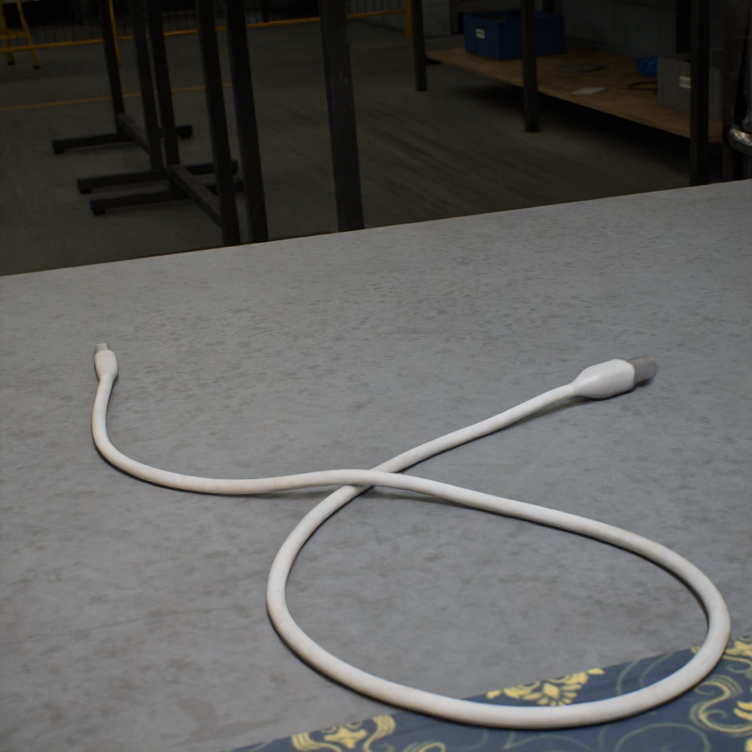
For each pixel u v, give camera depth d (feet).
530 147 16.936
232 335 2.379
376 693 1.308
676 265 2.600
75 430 2.015
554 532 1.619
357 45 27.348
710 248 2.693
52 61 28.067
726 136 5.102
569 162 15.992
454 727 1.266
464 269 2.665
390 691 1.299
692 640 1.382
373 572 1.556
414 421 1.964
